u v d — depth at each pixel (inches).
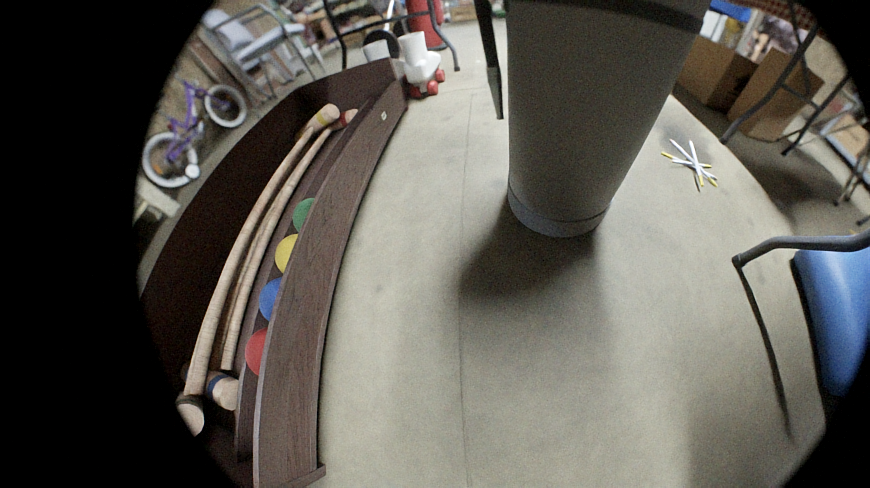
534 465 7.60
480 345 11.11
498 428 8.72
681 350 10.23
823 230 14.46
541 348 10.98
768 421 6.50
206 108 25.38
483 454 7.94
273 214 13.56
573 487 6.79
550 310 12.12
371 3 19.34
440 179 17.90
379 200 16.87
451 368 10.40
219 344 7.41
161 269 5.31
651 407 8.73
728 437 6.78
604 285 12.81
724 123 26.74
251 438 4.89
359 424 8.28
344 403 8.81
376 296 12.50
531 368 10.41
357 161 15.33
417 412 9.01
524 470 7.46
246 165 13.30
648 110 6.53
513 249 14.28
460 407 9.28
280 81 51.57
